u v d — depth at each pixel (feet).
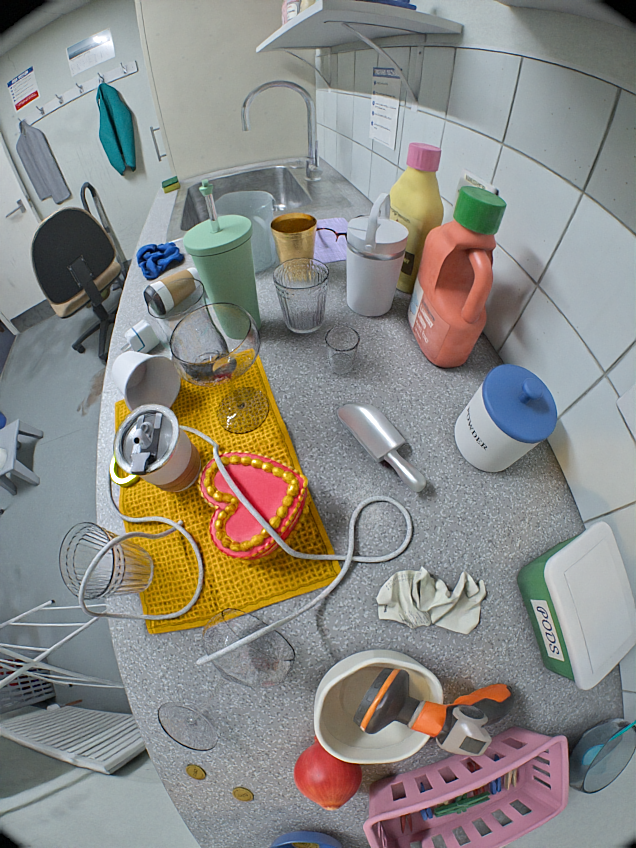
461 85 0.806
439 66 0.813
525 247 1.070
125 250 6.273
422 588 0.984
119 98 2.755
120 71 2.224
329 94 2.074
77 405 4.961
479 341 1.584
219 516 0.972
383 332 1.596
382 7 0.429
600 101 0.314
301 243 1.513
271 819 0.576
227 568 1.086
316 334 1.589
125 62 2.093
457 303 1.218
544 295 1.079
